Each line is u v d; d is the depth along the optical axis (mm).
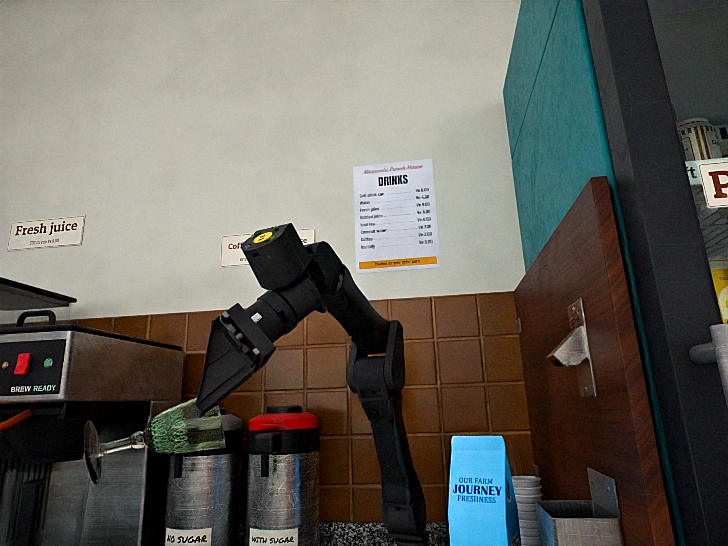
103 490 957
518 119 1040
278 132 1331
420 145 1252
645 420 471
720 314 446
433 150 1242
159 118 1409
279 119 1342
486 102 1254
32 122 1482
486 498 649
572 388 678
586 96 611
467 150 1227
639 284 495
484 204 1182
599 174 585
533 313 906
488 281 1131
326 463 1075
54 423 805
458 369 1082
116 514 941
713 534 400
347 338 1141
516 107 1052
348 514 1040
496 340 1086
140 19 1522
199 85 1417
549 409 831
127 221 1333
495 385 1061
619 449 514
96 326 1255
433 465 1039
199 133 1372
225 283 1237
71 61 1522
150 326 1230
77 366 793
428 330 1116
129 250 1308
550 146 798
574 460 695
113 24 1535
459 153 1228
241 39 1437
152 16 1517
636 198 487
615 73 521
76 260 1327
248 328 554
